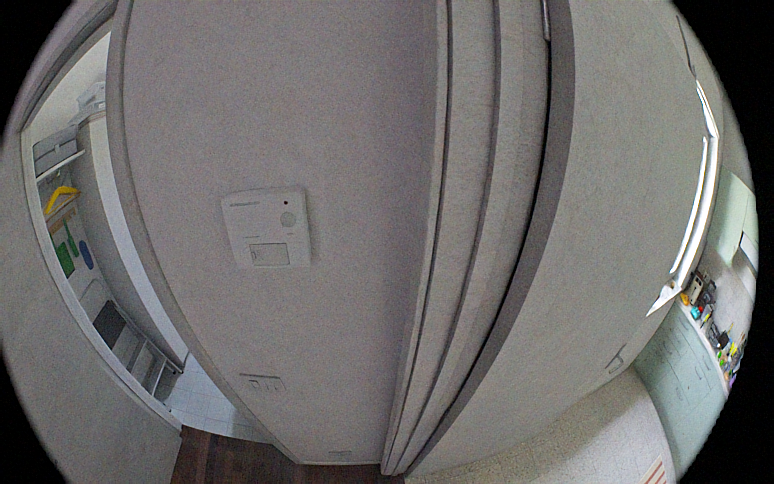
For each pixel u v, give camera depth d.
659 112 0.169
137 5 0.127
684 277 0.824
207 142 0.304
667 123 0.178
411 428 0.624
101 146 0.788
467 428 0.592
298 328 0.501
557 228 0.255
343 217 0.388
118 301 1.251
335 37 0.254
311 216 0.382
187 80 0.248
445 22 0.181
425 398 0.514
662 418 0.670
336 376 0.604
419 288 0.348
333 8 0.230
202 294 0.440
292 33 0.243
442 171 0.271
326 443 0.928
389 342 0.545
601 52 0.140
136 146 0.277
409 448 0.729
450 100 0.223
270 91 0.283
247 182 0.344
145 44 0.187
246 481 0.981
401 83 0.295
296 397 0.660
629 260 0.327
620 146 0.204
